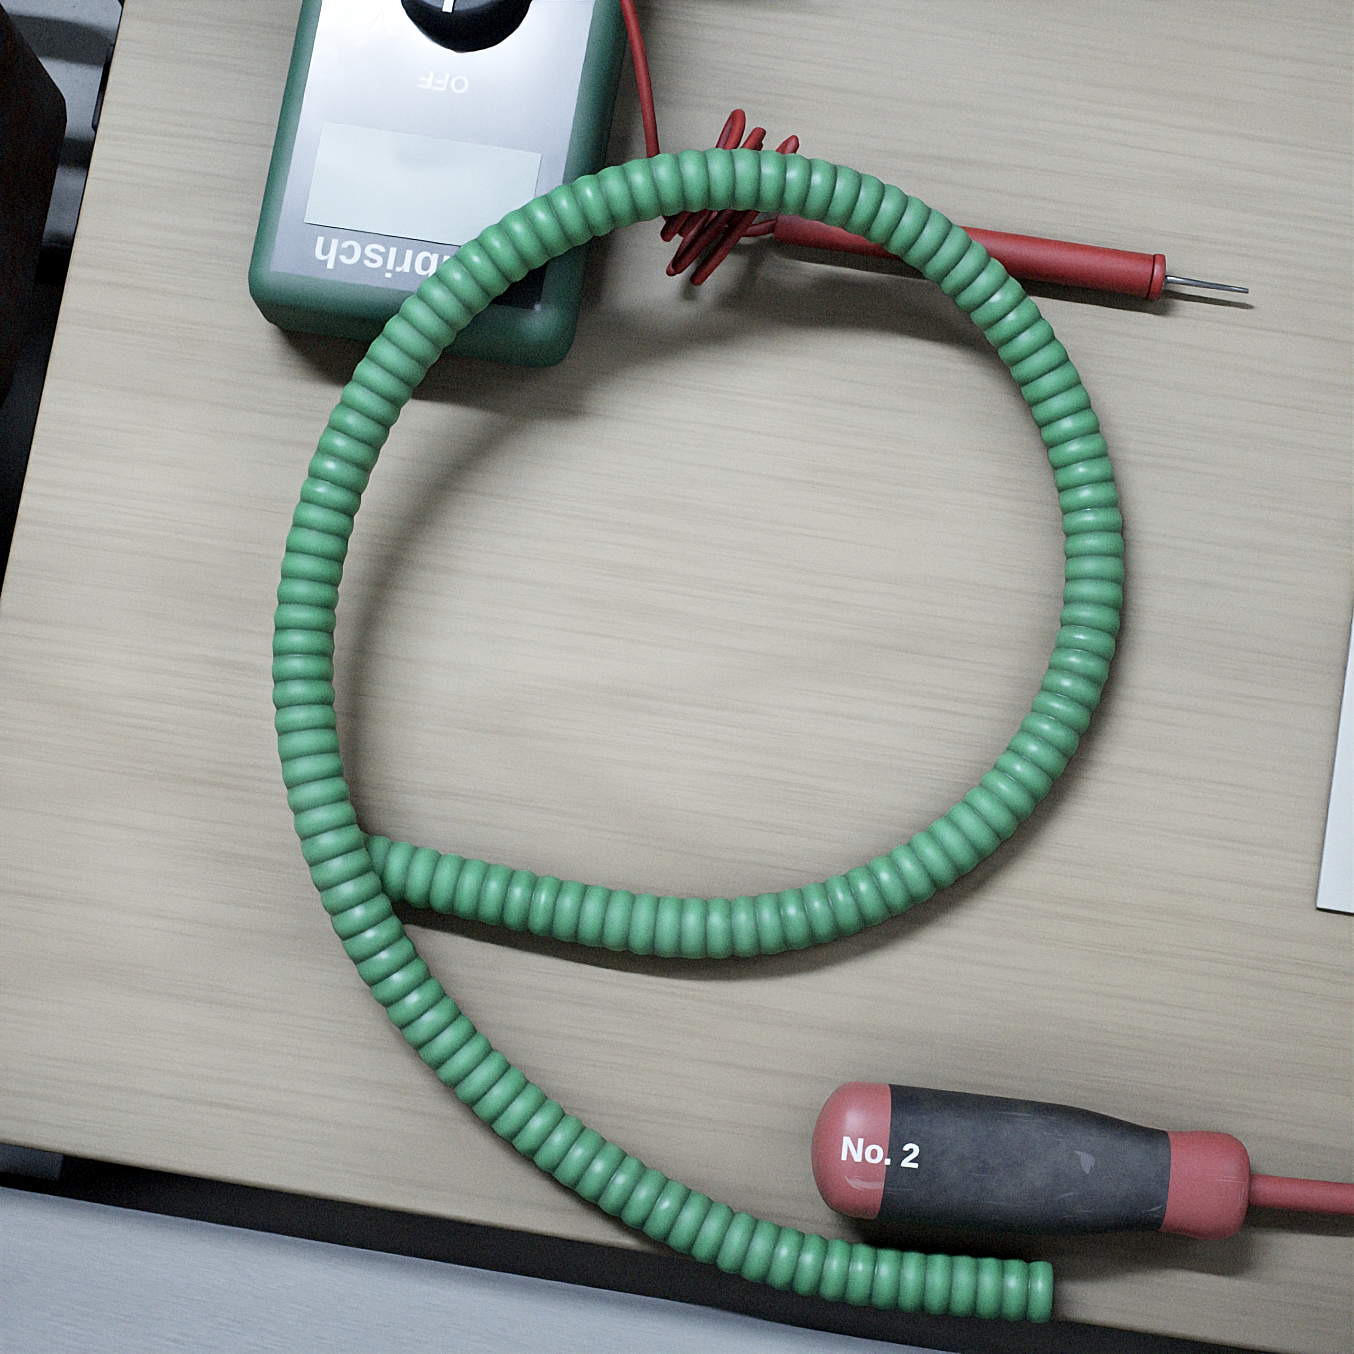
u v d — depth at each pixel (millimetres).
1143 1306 643
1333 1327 642
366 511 675
